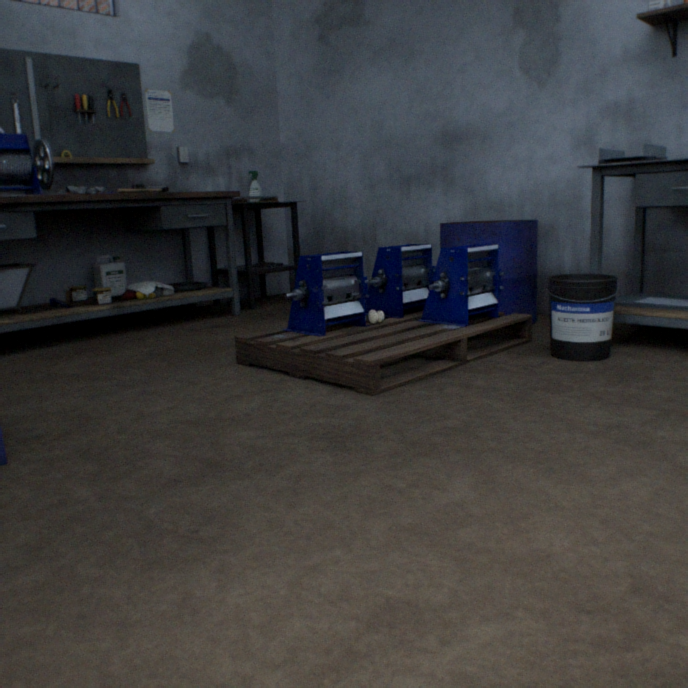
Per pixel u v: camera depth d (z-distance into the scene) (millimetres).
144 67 4512
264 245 5475
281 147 5463
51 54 4022
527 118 3788
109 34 4301
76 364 3167
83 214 4338
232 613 1100
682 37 3094
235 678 939
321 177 5173
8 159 3489
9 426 2209
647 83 3259
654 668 909
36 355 3443
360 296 3029
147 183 4645
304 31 5005
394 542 1316
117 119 4393
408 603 1105
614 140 3441
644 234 3341
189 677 944
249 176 5278
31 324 3516
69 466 1814
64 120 4138
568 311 2709
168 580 1210
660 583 1117
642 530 1305
